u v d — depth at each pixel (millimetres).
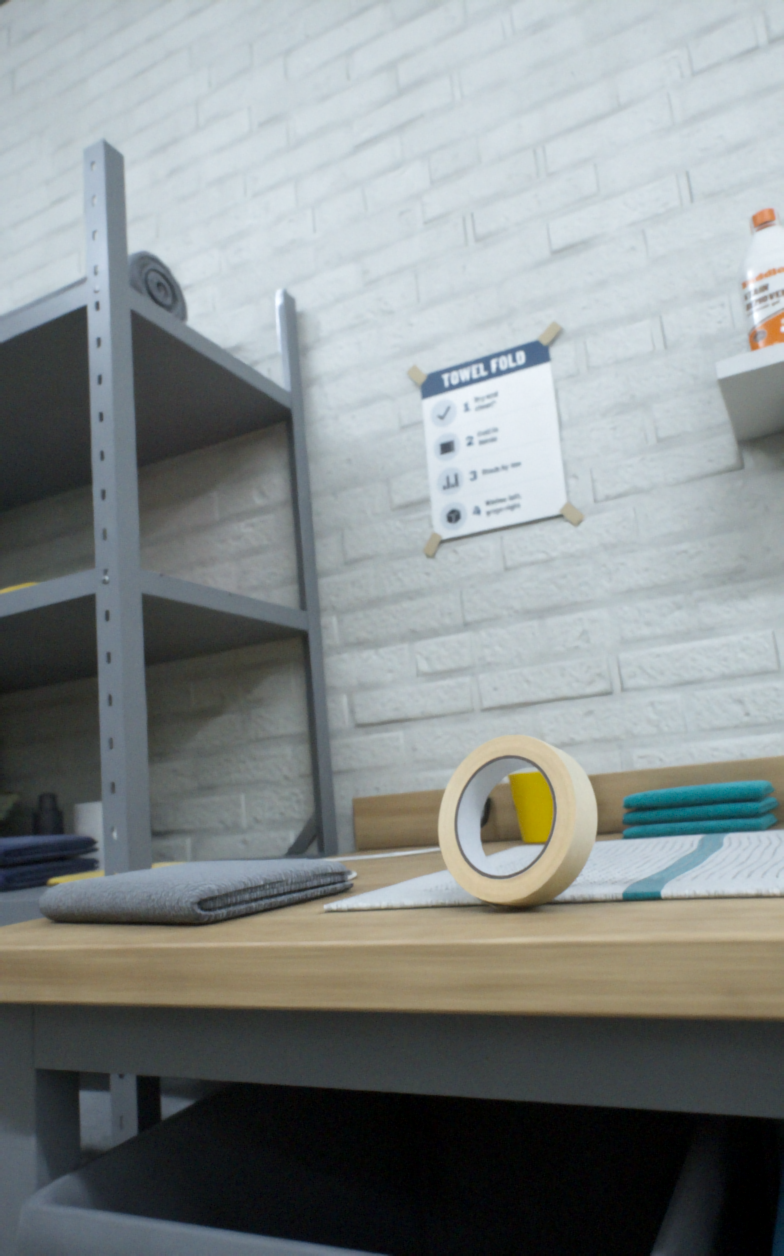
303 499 1391
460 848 562
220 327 1571
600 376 1239
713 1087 439
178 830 1468
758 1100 430
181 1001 531
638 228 1242
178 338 1167
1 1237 637
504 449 1284
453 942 459
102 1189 645
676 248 1210
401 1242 980
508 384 1295
